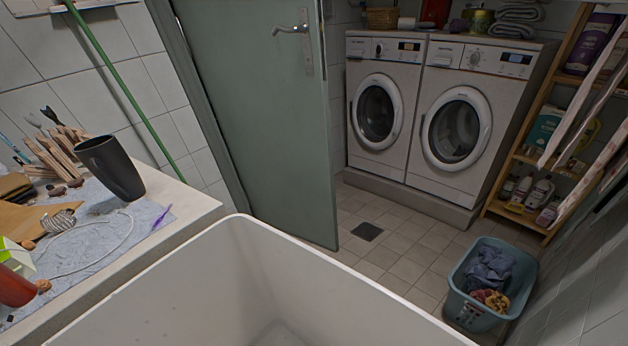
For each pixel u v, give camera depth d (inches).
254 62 32.12
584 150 48.83
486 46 35.45
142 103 35.68
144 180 19.76
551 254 50.46
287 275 16.46
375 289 11.06
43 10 23.32
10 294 11.35
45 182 22.17
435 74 43.12
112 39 28.88
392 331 12.58
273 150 44.77
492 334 47.77
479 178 53.12
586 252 30.63
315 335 21.33
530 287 40.43
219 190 56.28
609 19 31.46
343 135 75.81
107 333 12.33
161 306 14.23
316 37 25.62
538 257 59.39
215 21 29.89
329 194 46.36
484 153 48.46
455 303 43.96
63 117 29.84
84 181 20.89
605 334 16.90
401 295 53.46
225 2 27.23
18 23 22.72
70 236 15.70
